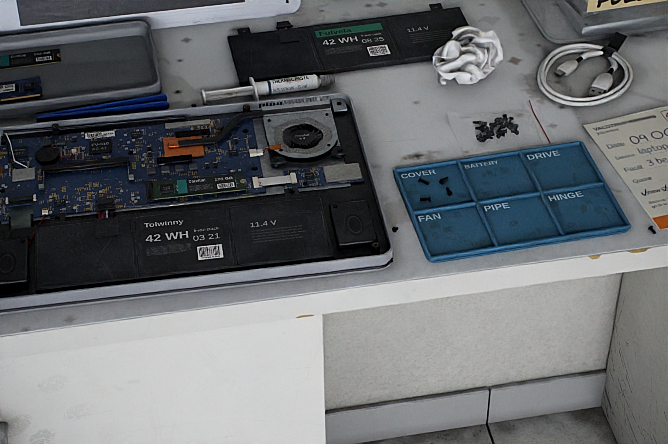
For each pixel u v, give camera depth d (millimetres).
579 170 1201
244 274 1090
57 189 1175
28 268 1100
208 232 1126
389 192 1185
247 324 1103
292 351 1162
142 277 1089
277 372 1176
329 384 1863
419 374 1883
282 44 1342
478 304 1814
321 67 1314
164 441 1207
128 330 1083
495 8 1397
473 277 1115
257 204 1152
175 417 1189
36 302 1074
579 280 1819
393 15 1380
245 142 1221
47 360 1116
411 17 1375
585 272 1135
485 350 1876
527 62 1327
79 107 1276
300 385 1192
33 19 1351
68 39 1353
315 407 1214
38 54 1334
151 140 1225
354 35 1352
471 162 1211
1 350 1072
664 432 1741
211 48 1349
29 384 1130
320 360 1176
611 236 1140
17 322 1073
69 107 1272
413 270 1112
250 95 1291
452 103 1279
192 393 1173
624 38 1330
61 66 1324
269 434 1227
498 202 1171
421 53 1328
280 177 1184
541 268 1123
